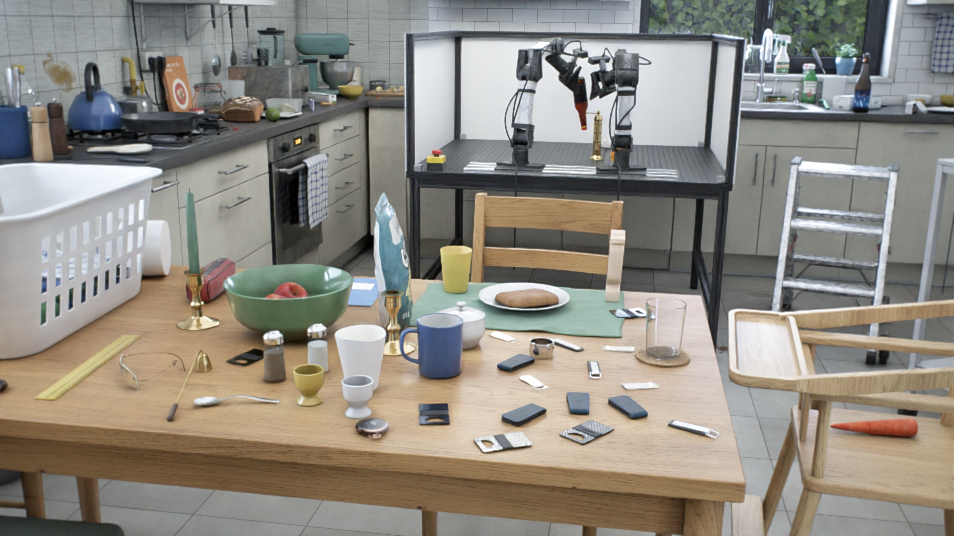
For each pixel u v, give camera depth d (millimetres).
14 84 2949
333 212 4765
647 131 4727
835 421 1913
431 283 2168
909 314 1895
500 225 2480
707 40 4542
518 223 2474
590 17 5424
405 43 3698
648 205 5062
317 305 1715
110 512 2603
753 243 5019
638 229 5104
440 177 3813
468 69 4791
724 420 1453
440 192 5233
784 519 2615
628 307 2018
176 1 3777
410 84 3743
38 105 2814
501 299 1991
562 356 1719
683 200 5022
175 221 3093
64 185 2096
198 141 3307
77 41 3476
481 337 1755
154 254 2141
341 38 5276
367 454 1339
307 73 4647
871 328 3777
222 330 1836
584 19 5432
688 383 1600
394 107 5163
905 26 5162
